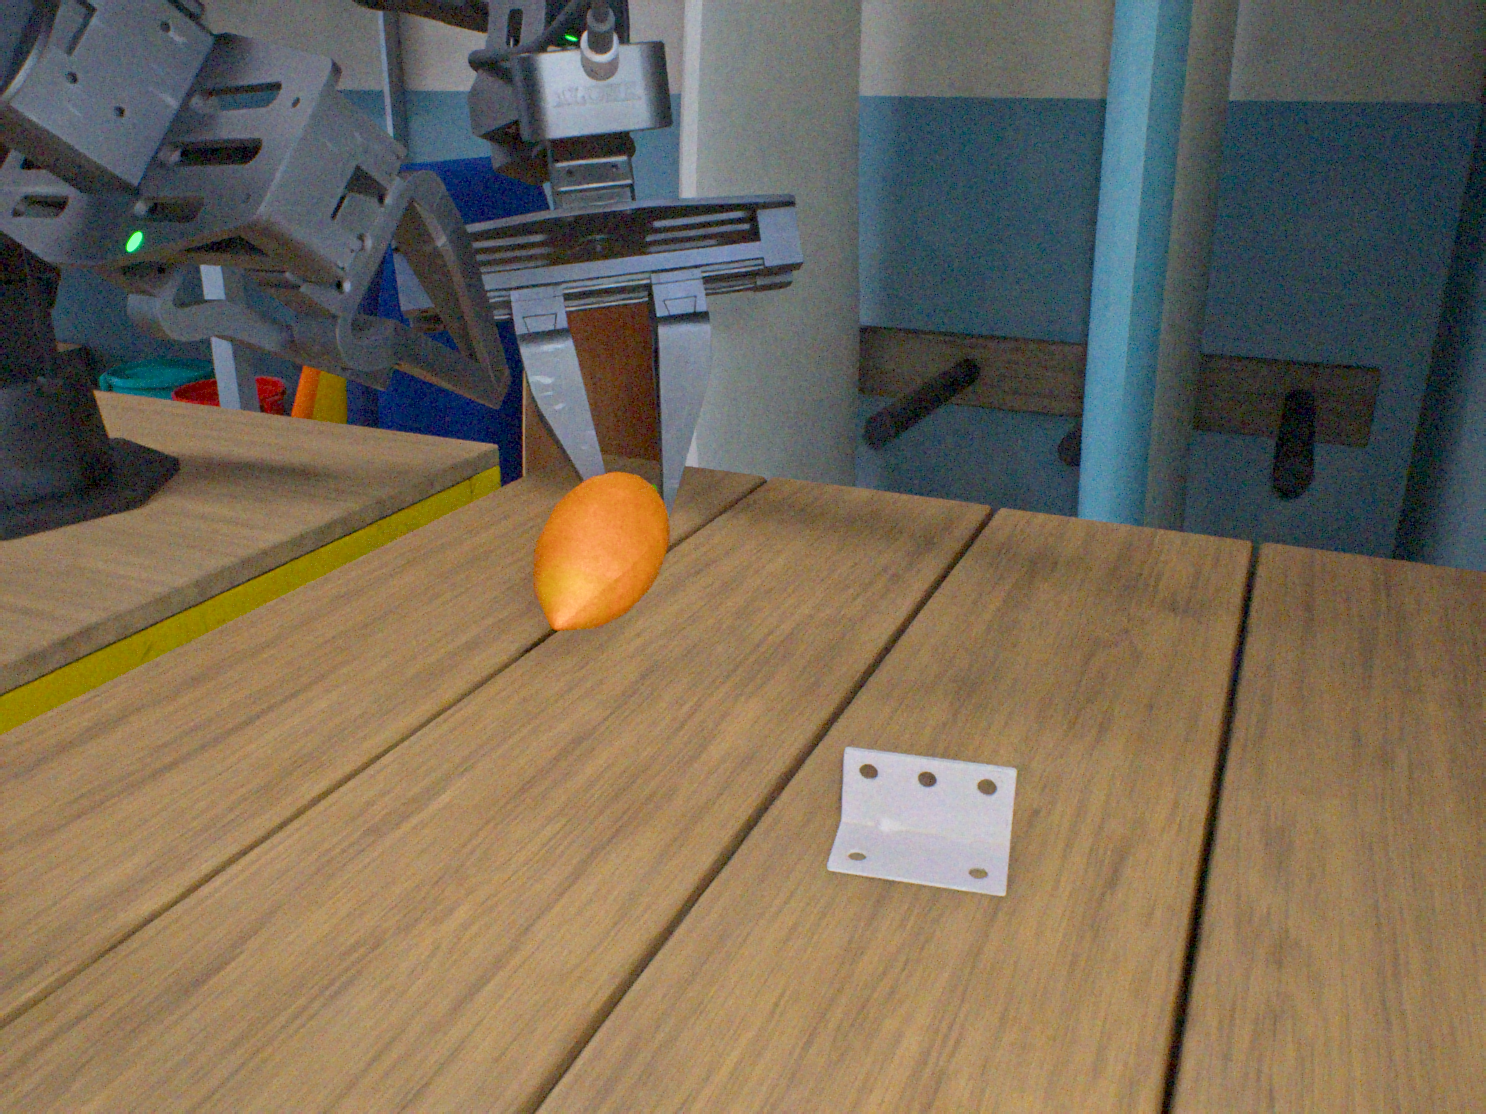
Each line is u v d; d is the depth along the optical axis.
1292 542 1.578
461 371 0.355
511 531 0.725
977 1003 0.358
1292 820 0.446
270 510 0.828
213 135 0.292
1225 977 0.368
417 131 1.894
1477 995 0.362
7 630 0.648
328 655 0.569
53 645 0.637
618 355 1.557
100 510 0.812
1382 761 0.485
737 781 0.469
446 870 0.416
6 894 0.403
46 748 0.490
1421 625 0.606
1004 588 0.648
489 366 0.368
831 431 1.553
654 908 0.397
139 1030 0.346
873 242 1.669
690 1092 0.326
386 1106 0.321
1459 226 1.383
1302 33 1.399
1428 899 0.404
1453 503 1.103
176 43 0.306
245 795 0.459
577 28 0.492
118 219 0.303
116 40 0.295
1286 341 1.506
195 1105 0.321
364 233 0.308
